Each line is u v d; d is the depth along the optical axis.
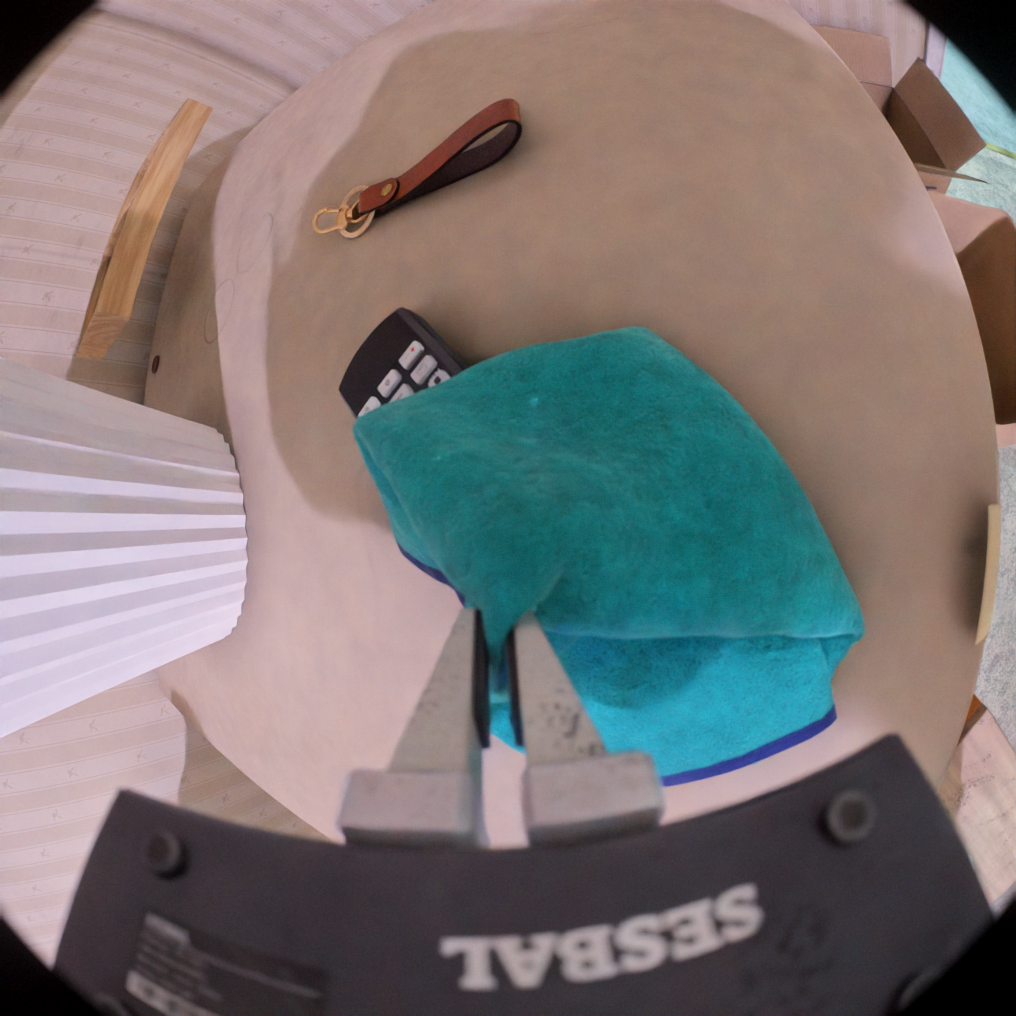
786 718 0.109
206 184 0.411
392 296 0.208
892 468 0.105
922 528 0.099
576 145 0.156
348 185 0.233
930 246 0.084
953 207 0.231
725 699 0.116
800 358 0.120
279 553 0.257
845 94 0.085
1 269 0.212
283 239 0.269
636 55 0.134
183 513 0.227
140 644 0.203
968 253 0.297
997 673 0.416
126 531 0.188
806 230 0.113
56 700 0.143
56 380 0.172
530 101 0.166
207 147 0.456
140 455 0.206
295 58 0.476
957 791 0.166
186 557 0.229
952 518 0.092
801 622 0.099
